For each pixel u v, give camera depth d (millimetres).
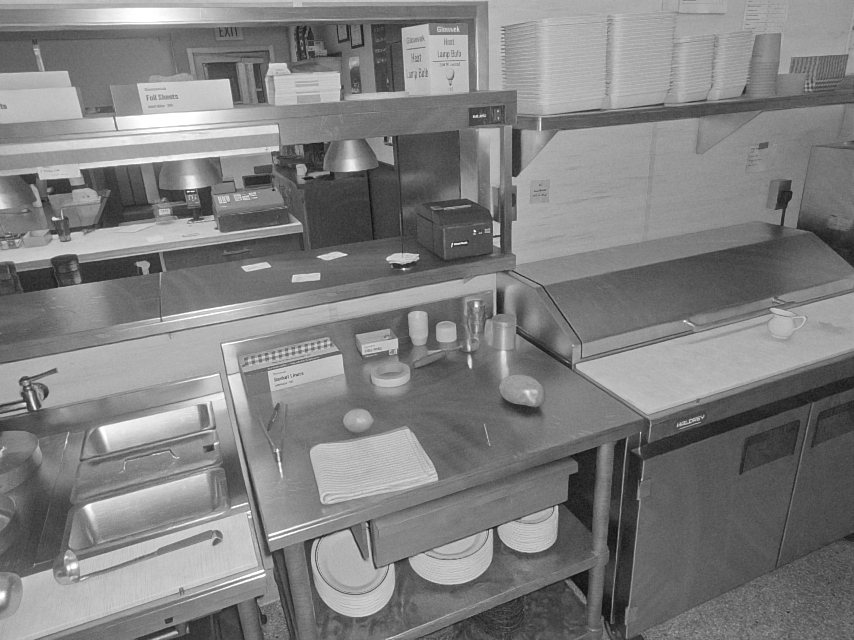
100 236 3592
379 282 1625
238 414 1531
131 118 1273
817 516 1922
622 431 1403
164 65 6920
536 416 1449
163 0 1426
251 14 1505
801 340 1766
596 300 1809
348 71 5319
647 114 1719
